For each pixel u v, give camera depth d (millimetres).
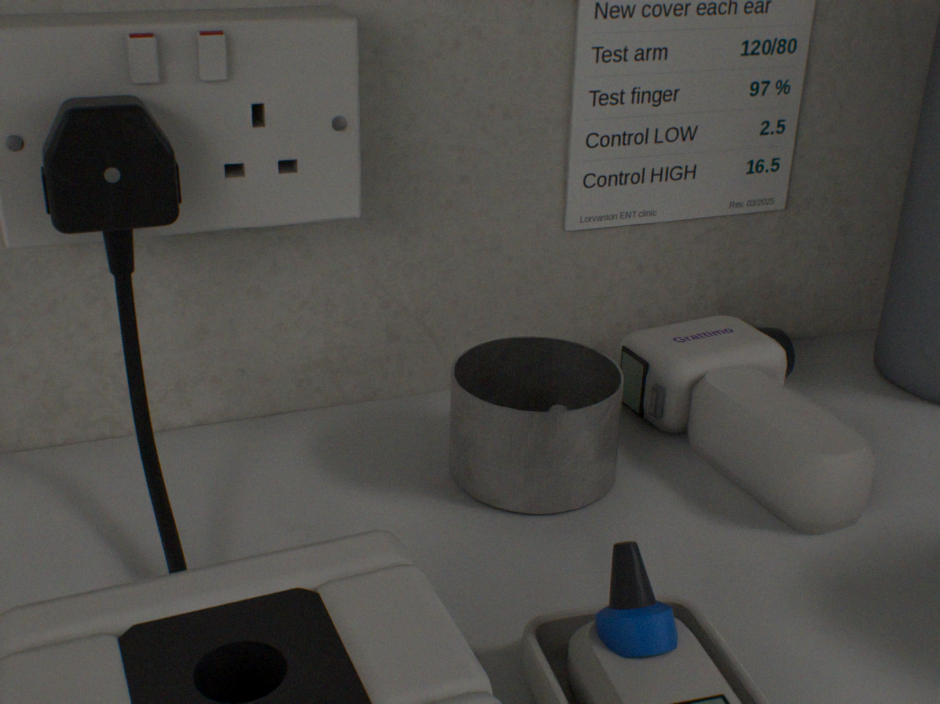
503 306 580
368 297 551
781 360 553
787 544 468
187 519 474
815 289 646
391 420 555
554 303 590
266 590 321
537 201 561
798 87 583
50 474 503
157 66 439
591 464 480
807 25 569
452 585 438
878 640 415
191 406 543
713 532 475
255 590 321
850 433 478
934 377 579
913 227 572
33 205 448
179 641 302
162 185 440
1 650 297
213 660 300
